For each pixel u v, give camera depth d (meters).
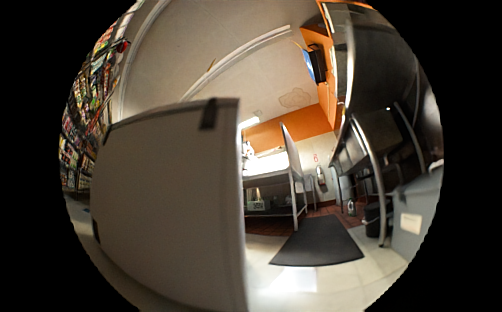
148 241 0.180
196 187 0.271
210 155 0.310
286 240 0.863
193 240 0.212
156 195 0.246
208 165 0.298
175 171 0.282
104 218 0.142
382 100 0.347
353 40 0.131
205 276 0.167
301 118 3.589
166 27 0.789
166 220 0.223
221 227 0.236
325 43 0.896
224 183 0.282
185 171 0.285
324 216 1.422
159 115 0.362
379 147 0.421
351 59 0.213
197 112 0.374
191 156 0.304
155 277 0.118
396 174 0.480
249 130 4.746
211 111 0.359
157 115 0.362
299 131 3.500
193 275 0.162
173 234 0.210
